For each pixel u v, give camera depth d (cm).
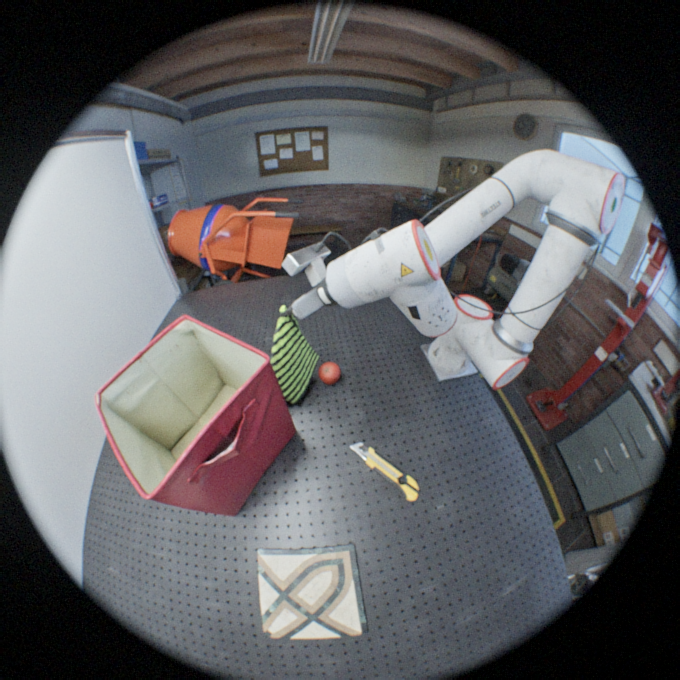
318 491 42.1
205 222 116.1
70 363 36.2
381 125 224.6
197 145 202.4
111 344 55.0
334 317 84.6
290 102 186.7
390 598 25.0
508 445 45.8
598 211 14.2
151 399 38.1
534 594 17.0
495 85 87.9
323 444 50.0
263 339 76.6
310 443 50.2
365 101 195.0
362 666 13.7
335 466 46.1
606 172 9.9
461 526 33.9
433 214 215.5
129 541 26.9
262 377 31.8
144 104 72.1
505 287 162.3
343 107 201.0
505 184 26.0
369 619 22.1
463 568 27.1
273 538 34.4
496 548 28.4
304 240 341.2
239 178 257.9
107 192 43.0
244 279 193.4
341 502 40.3
